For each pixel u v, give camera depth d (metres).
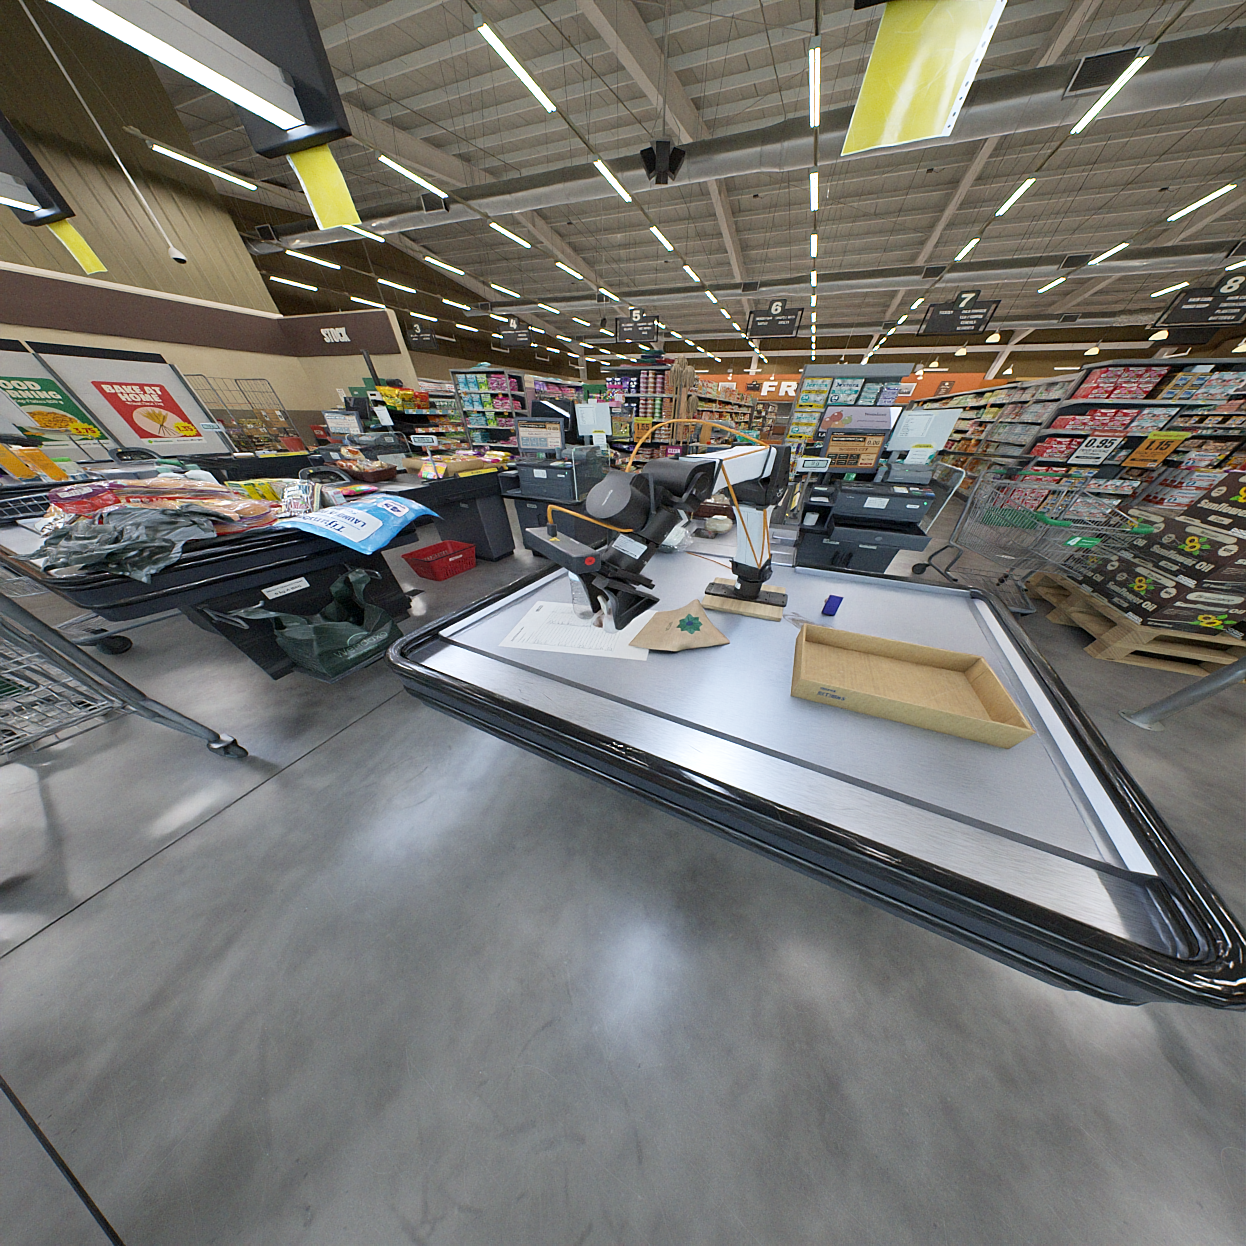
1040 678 0.626
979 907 0.327
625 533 0.438
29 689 0.843
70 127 4.804
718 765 0.490
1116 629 1.836
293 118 1.234
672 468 0.408
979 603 0.912
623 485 0.357
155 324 5.814
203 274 6.125
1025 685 0.636
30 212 1.879
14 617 0.729
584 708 0.579
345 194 1.405
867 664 0.676
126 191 5.296
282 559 1.210
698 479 0.402
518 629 0.761
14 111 4.470
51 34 4.535
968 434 6.207
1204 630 1.678
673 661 0.676
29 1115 0.624
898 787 0.456
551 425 2.536
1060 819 0.424
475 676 0.642
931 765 0.486
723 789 0.417
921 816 0.434
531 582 0.936
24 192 1.786
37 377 3.663
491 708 0.533
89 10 0.907
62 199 1.805
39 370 3.662
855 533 1.703
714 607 0.850
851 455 2.002
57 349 3.712
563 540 0.381
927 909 0.383
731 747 0.517
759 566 0.747
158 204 5.558
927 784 0.461
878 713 0.556
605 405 2.472
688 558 1.159
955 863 0.389
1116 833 0.408
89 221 5.113
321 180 1.401
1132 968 0.292
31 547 1.140
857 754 0.499
